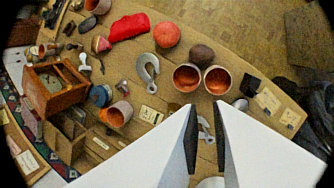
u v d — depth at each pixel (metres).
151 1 1.170
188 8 1.133
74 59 0.589
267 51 1.086
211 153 0.568
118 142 0.573
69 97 0.480
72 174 0.459
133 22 0.474
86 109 0.636
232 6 1.057
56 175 0.403
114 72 0.563
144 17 0.481
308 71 1.021
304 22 0.686
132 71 0.548
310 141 0.472
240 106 0.484
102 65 0.554
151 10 0.483
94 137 0.528
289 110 0.464
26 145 0.388
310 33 0.650
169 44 0.442
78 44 0.549
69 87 0.451
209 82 0.505
